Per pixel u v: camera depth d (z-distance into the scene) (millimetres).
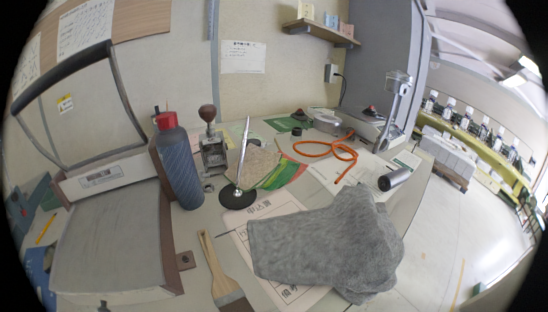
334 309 129
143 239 136
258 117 755
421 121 3091
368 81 786
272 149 478
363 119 559
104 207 154
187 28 396
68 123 234
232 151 457
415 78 756
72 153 283
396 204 286
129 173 202
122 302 74
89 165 161
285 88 770
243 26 501
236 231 234
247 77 638
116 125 404
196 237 214
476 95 1813
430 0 692
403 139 593
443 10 755
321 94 921
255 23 516
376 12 532
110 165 172
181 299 124
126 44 290
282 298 147
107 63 274
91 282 53
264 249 206
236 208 267
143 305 95
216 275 160
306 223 240
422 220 1114
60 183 97
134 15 237
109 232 123
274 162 352
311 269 149
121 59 307
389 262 103
